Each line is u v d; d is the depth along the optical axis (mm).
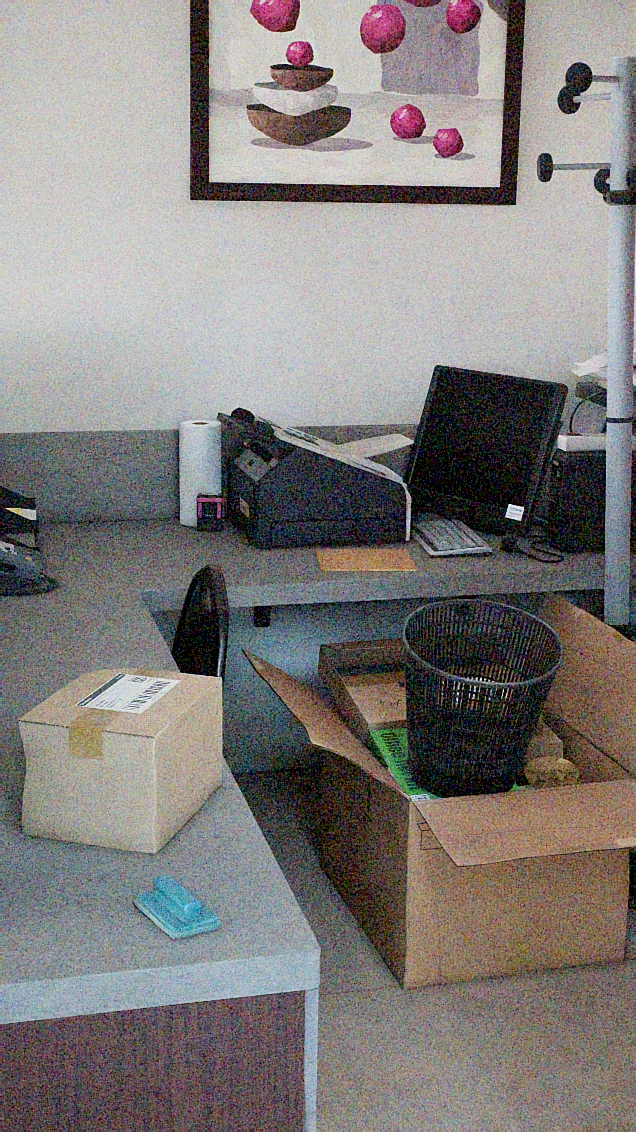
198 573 3206
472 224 4085
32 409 3918
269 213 3947
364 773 3332
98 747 2042
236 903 1926
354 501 3762
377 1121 2725
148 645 2966
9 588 3329
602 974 3244
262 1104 1843
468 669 3598
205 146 3844
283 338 4034
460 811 3038
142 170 3843
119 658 2884
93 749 2045
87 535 3850
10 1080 1754
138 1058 1788
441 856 3110
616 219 3315
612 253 3338
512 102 4008
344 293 4045
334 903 3537
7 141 3749
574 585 3611
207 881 1984
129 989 1764
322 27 3852
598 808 3079
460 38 3944
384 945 3260
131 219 3865
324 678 3636
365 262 4039
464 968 3191
